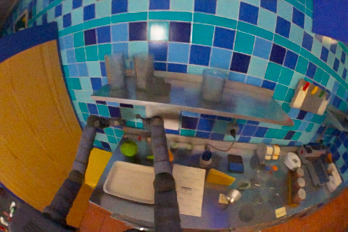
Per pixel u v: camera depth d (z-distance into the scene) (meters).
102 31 0.578
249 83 0.632
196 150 0.884
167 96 0.526
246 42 0.514
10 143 0.332
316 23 0.267
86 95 0.858
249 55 0.548
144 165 0.763
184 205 0.553
